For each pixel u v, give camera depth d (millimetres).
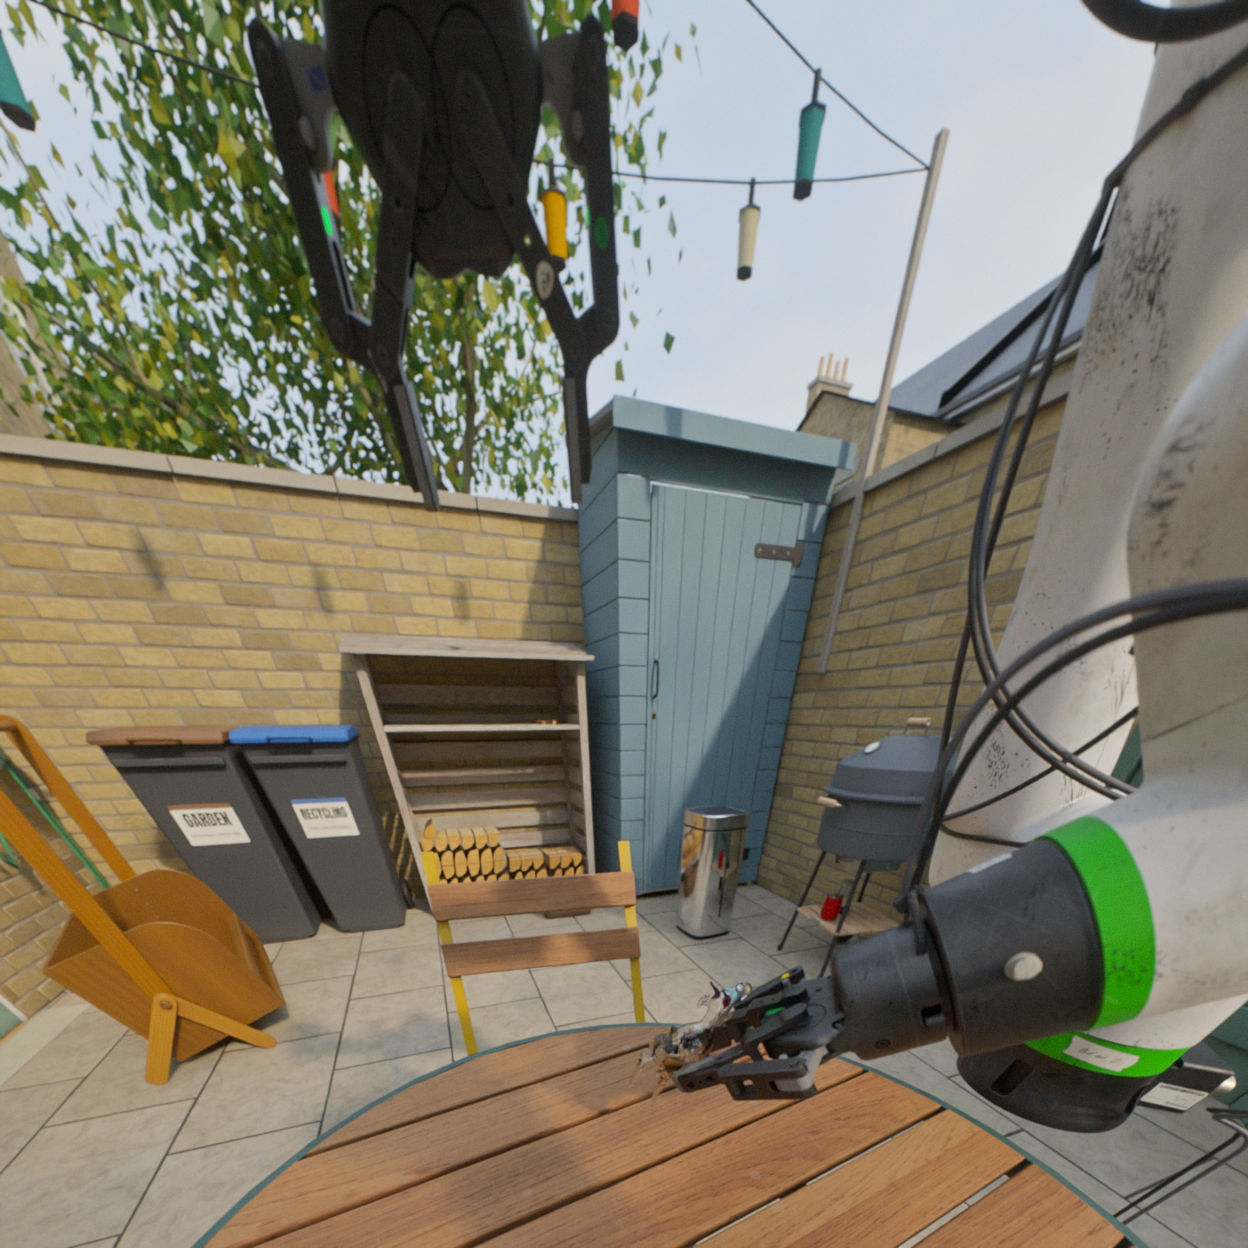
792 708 2696
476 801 2926
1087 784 307
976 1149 398
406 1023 1910
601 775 2878
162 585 2002
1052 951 184
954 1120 426
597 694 2615
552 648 2389
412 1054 1740
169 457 1801
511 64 161
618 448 1810
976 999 203
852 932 2053
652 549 2032
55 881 1220
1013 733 361
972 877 208
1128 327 240
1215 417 131
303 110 166
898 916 2376
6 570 1850
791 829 2949
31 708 2095
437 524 2160
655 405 1716
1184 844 160
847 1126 420
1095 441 267
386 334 201
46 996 2037
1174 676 160
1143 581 160
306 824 2251
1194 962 168
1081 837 181
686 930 2627
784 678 2562
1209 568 142
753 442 1867
